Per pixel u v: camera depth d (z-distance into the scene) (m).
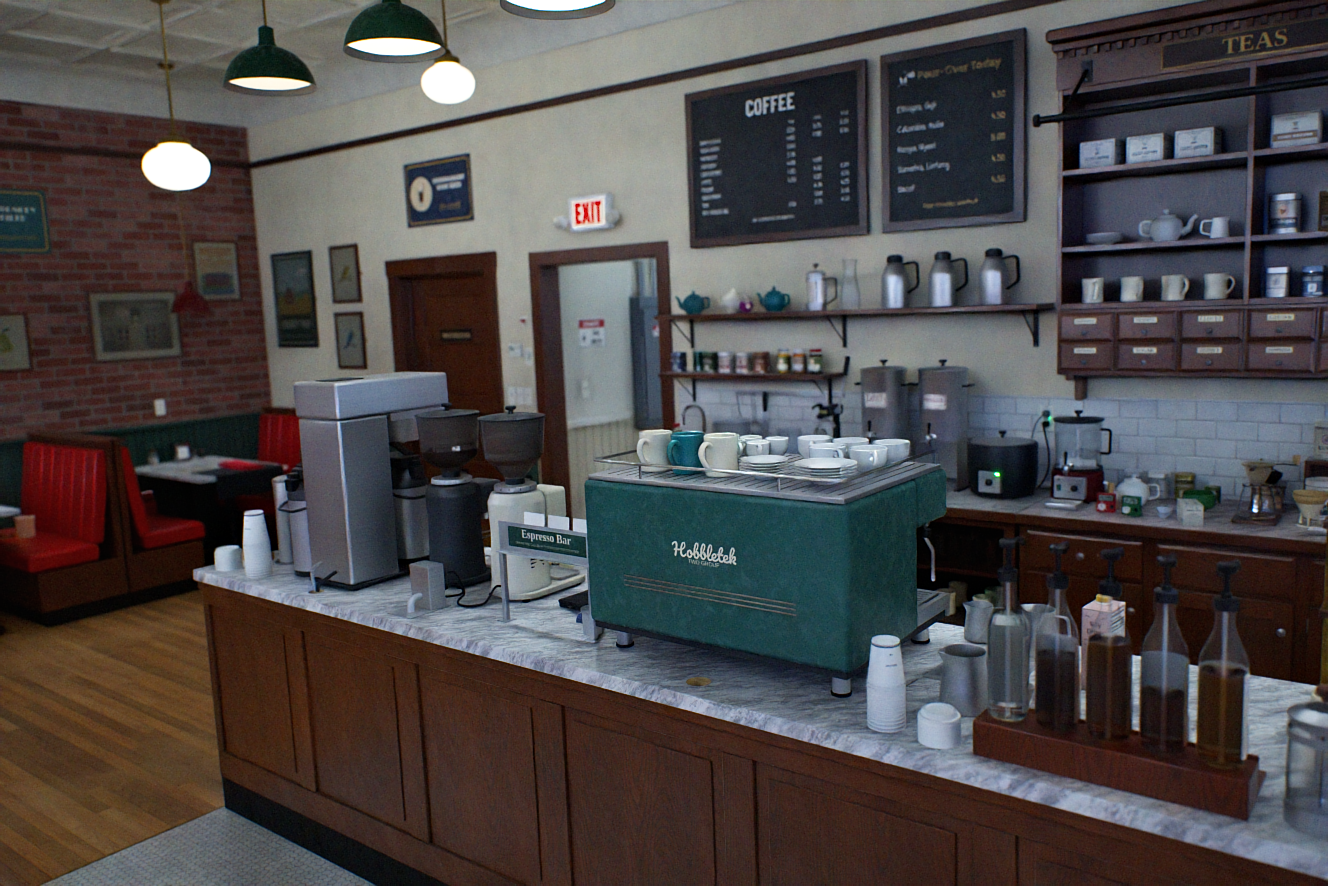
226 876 3.377
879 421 4.815
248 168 8.326
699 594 2.441
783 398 5.528
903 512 2.386
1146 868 1.778
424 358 7.490
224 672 3.718
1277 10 3.679
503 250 6.693
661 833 2.484
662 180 5.834
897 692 2.095
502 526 2.941
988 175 4.656
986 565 4.473
